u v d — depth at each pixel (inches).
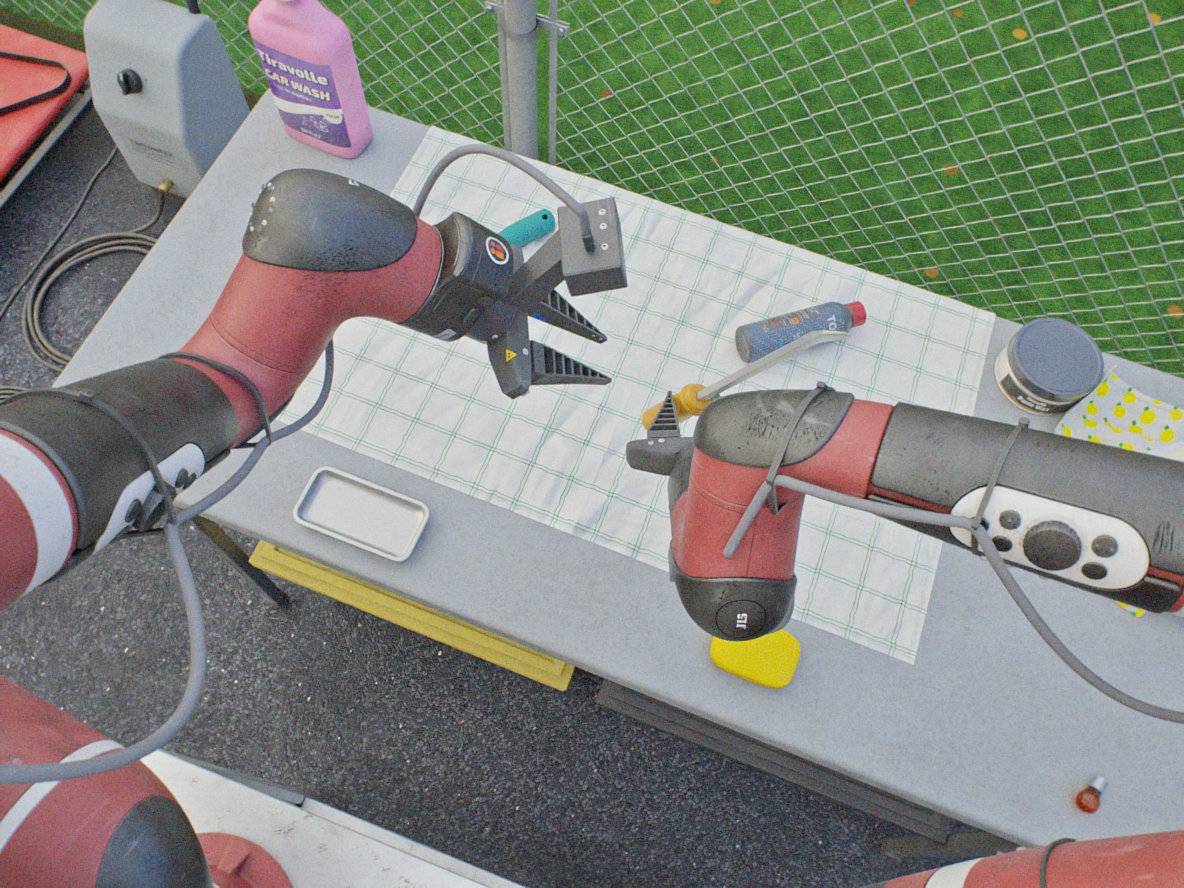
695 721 57.27
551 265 28.32
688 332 49.29
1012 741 41.16
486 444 46.10
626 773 67.52
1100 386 48.61
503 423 46.62
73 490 18.35
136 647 69.86
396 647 70.64
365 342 48.23
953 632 43.11
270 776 66.46
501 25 73.20
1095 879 19.68
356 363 47.71
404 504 44.35
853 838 66.31
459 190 52.60
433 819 65.71
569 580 43.41
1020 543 22.05
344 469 45.27
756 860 65.45
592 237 27.48
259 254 25.55
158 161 79.87
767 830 66.30
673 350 48.75
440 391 47.23
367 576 43.27
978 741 41.10
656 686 41.55
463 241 27.36
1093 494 21.31
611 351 48.61
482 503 44.83
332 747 67.45
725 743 56.87
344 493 44.59
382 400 46.88
